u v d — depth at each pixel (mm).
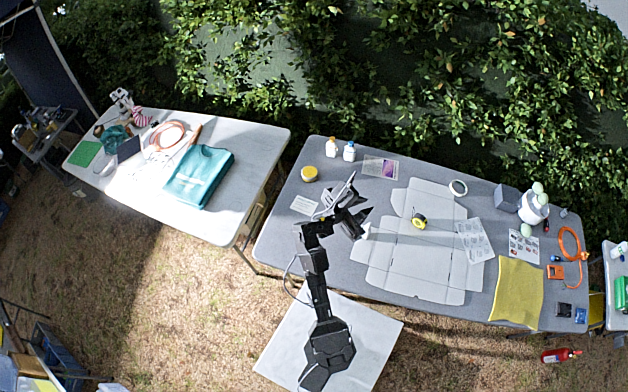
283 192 1184
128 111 1667
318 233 603
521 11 554
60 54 1319
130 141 1103
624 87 487
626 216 936
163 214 1150
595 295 1042
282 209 1136
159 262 1782
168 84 1802
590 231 1218
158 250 1837
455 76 1043
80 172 1370
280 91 1556
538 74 807
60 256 1794
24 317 1367
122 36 1436
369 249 1012
